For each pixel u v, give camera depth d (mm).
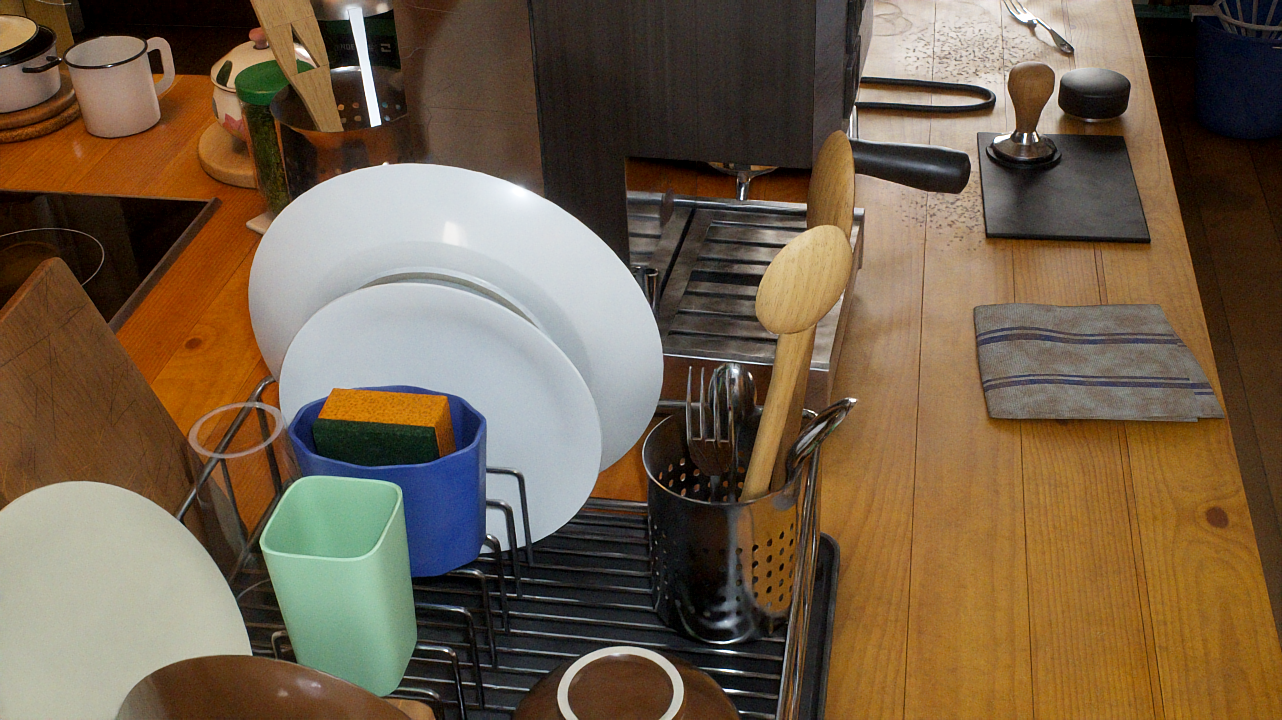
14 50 1562
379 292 867
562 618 918
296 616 739
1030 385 1136
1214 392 1136
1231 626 938
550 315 883
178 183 1480
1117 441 1092
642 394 928
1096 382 1139
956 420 1120
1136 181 1406
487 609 859
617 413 935
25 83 1562
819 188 772
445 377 907
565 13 957
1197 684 901
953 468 1075
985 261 1301
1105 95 1480
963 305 1247
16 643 740
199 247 1376
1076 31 1694
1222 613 948
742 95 961
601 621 914
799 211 1257
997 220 1348
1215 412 1109
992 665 920
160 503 958
